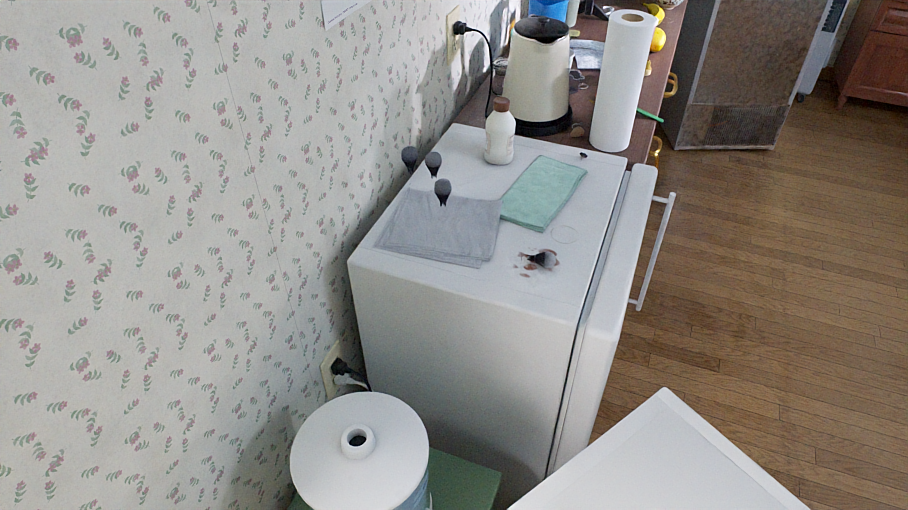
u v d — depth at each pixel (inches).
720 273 84.52
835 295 81.31
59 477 22.89
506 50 68.80
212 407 31.59
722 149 108.98
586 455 31.35
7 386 19.87
